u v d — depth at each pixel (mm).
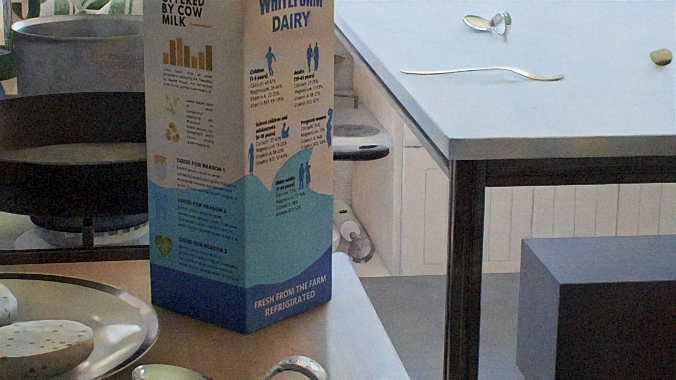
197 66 790
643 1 2307
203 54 785
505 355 2392
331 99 834
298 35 800
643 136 1326
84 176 965
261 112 785
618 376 2124
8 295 802
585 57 1756
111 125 1200
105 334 783
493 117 1397
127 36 1276
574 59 1741
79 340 735
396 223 3069
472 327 1368
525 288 2274
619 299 2090
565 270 2132
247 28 764
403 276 2800
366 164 3388
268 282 817
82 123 1197
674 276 2109
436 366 2341
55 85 1283
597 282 2079
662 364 2128
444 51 1792
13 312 793
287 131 807
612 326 2100
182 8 788
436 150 1429
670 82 1593
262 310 817
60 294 837
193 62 791
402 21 2054
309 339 806
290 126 808
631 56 1767
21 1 1847
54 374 727
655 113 1423
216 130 791
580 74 1638
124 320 793
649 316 2103
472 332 1369
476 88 1547
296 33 798
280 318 832
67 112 1194
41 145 1179
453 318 1363
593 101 1481
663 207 3135
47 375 724
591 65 1699
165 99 812
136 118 1200
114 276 913
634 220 3133
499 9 2194
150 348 790
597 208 3111
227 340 803
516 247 3106
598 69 1672
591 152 1324
